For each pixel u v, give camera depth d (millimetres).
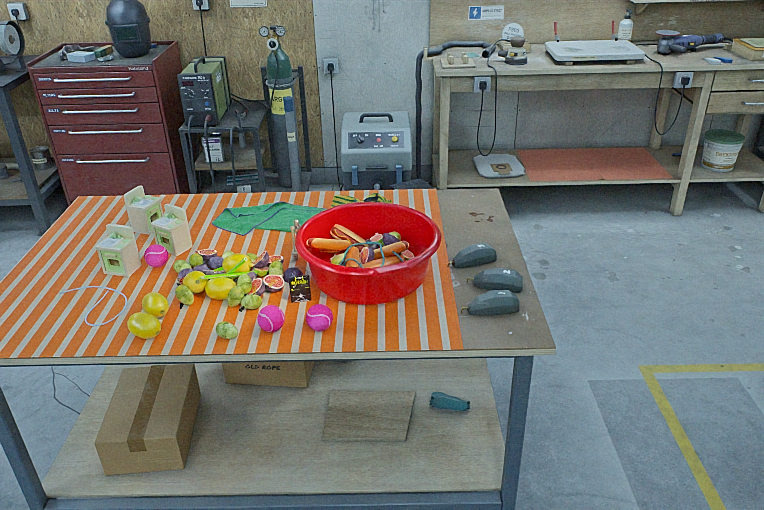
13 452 1799
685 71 3383
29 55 3884
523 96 4028
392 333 1623
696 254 3458
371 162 3530
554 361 2745
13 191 3748
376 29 3825
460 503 1909
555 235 3669
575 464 2274
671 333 2888
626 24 3673
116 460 1979
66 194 3813
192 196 2333
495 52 3690
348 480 1972
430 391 2297
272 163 4144
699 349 2790
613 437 2376
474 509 1920
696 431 2392
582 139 4170
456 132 4145
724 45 3707
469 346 1574
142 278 1869
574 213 3893
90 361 1585
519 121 4109
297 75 3809
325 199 2287
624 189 4160
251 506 1916
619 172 3827
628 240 3602
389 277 1660
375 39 3854
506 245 1986
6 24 3476
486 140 4172
